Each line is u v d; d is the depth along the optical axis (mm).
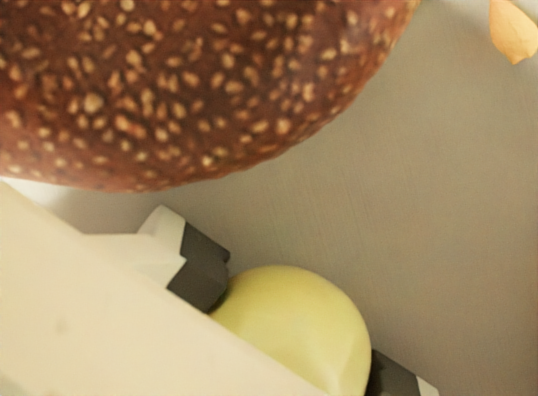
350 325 173
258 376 131
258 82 161
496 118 193
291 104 165
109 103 158
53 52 157
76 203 192
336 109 172
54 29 156
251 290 172
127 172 165
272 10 159
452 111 192
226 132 164
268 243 195
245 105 162
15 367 101
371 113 191
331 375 167
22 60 156
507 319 201
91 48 157
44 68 157
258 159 171
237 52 159
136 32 157
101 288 124
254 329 167
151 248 163
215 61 159
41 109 158
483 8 189
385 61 190
